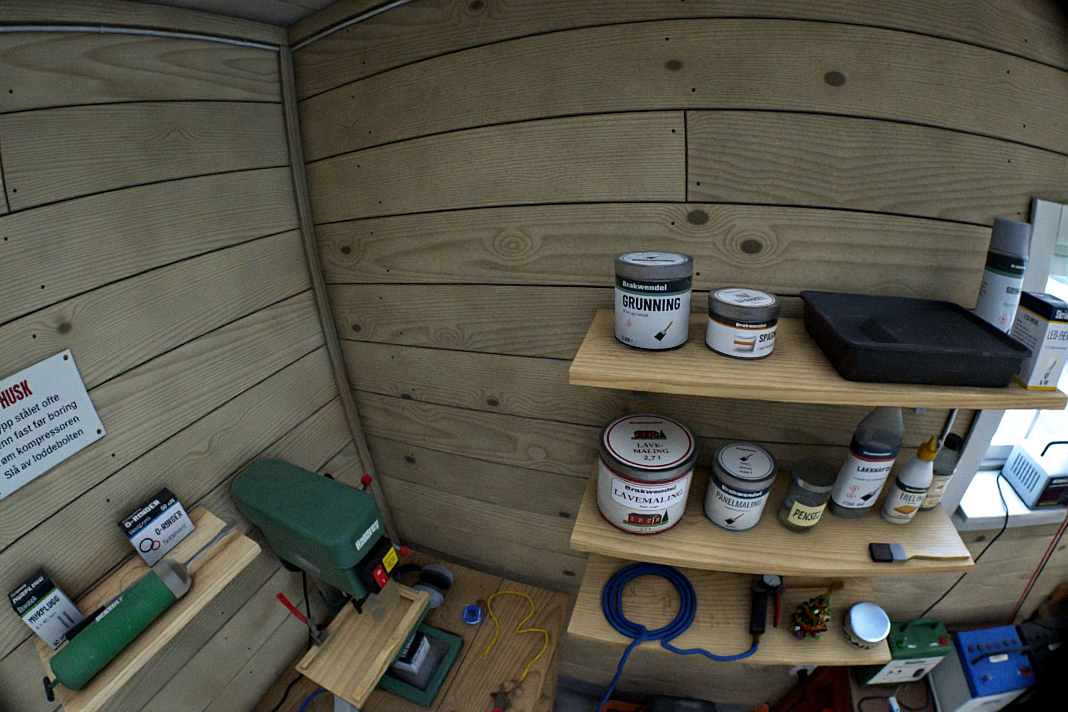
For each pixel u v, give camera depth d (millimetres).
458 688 731
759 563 491
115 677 274
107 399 463
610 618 718
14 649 236
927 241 436
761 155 508
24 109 291
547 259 698
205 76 560
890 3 334
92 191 418
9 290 315
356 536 563
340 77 706
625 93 549
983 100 317
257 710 624
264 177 733
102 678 265
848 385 369
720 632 642
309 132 781
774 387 397
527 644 835
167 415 566
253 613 694
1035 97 263
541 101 599
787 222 526
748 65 465
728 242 574
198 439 623
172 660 488
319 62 709
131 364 504
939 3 294
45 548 332
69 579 356
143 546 452
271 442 790
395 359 919
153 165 508
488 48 593
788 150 488
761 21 431
